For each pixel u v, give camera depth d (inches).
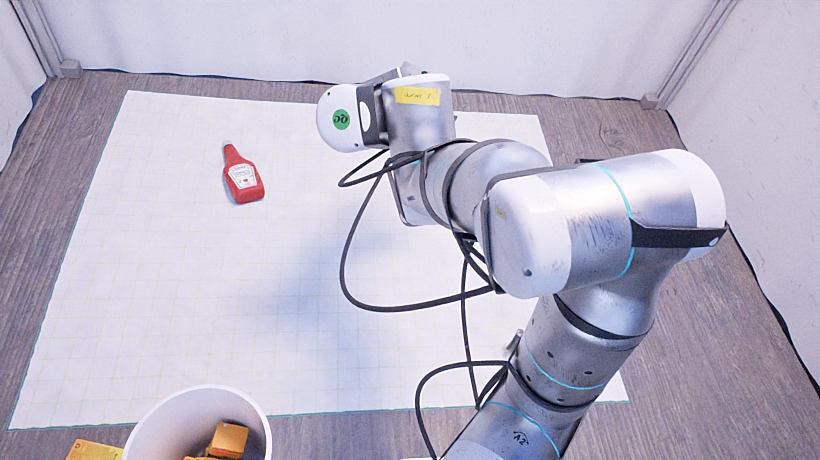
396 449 42.42
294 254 51.76
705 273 56.97
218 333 46.12
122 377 42.98
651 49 67.49
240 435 36.21
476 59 66.59
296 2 58.69
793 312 53.68
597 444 44.74
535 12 61.60
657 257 17.28
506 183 16.99
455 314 50.16
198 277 49.01
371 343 47.37
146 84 62.89
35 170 53.72
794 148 53.46
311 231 53.60
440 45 63.99
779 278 54.54
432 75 29.86
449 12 60.75
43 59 59.66
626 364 49.44
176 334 45.61
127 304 46.63
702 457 45.27
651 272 18.15
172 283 48.33
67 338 44.27
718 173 63.62
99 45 61.21
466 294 19.65
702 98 66.29
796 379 50.85
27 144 55.49
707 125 65.05
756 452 46.15
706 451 45.62
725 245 59.68
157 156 56.72
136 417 41.37
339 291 50.01
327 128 31.51
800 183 52.54
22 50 56.89
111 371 43.15
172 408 33.05
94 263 48.53
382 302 49.91
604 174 17.08
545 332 21.56
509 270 17.19
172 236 51.21
